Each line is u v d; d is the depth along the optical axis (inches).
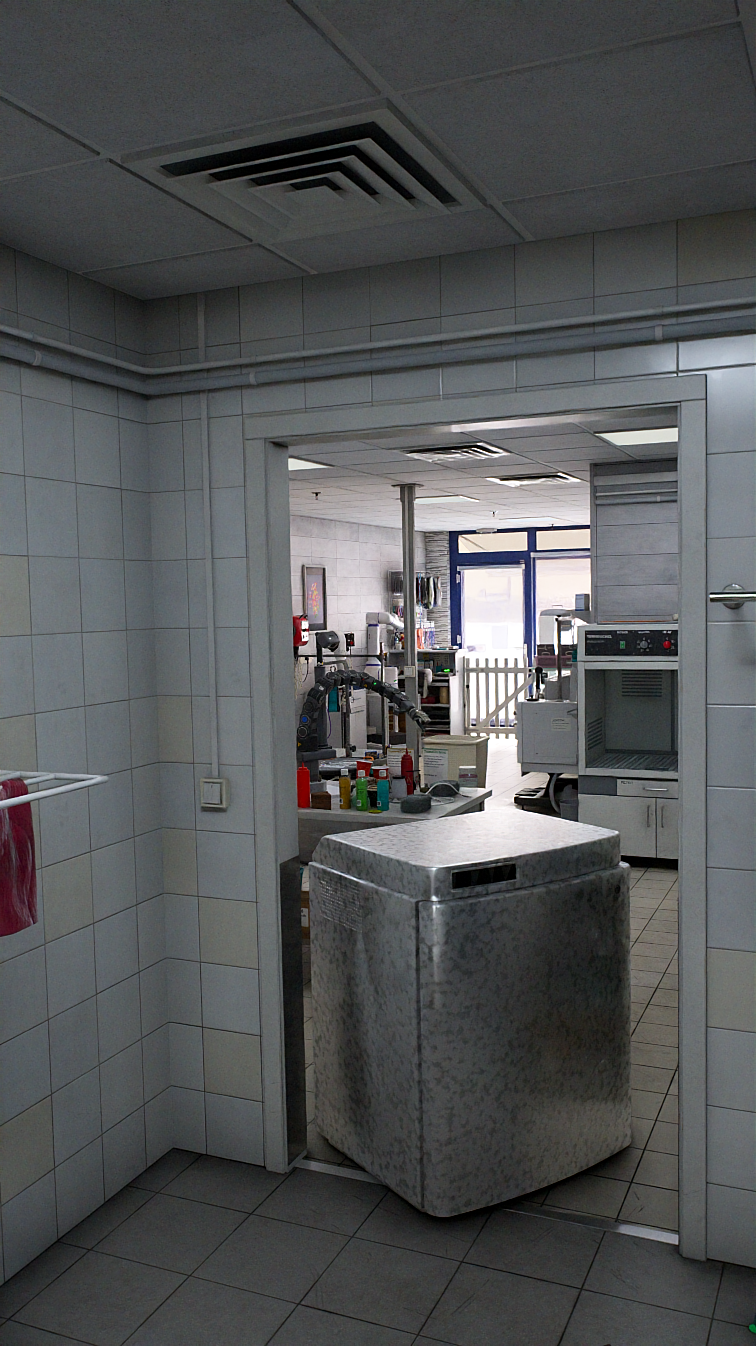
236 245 110.14
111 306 123.65
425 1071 116.70
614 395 108.14
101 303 122.04
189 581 129.36
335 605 478.02
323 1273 110.29
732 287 103.61
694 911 108.74
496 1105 118.79
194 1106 134.54
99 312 121.74
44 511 113.91
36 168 89.08
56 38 68.80
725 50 72.13
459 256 113.73
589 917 124.78
